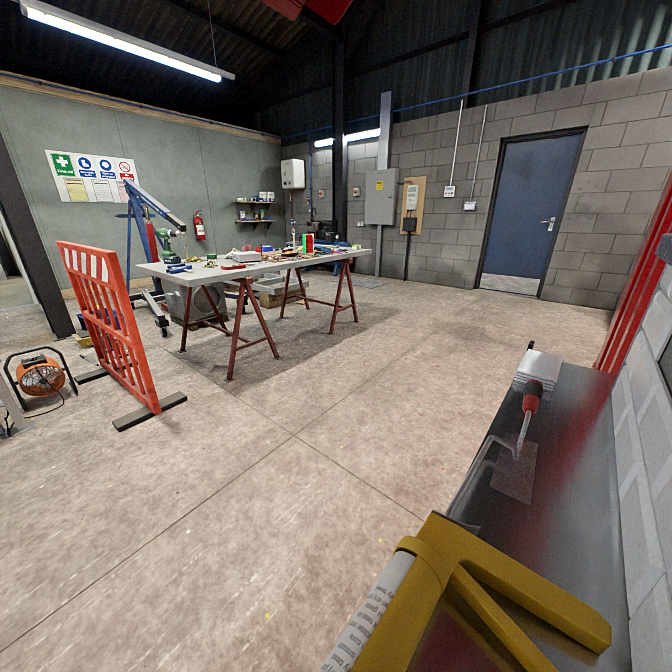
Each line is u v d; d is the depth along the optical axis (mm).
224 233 5759
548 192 3781
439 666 252
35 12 2425
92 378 2150
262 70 5928
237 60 5526
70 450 1519
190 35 4757
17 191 2413
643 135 3047
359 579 980
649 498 314
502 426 534
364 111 5095
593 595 298
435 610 288
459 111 4011
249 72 5946
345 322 3274
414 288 4726
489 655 258
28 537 1111
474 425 1685
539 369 671
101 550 1067
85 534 1121
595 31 3199
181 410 1824
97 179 4121
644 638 238
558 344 2709
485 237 4348
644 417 387
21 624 876
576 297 3798
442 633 272
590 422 543
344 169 5311
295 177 5848
